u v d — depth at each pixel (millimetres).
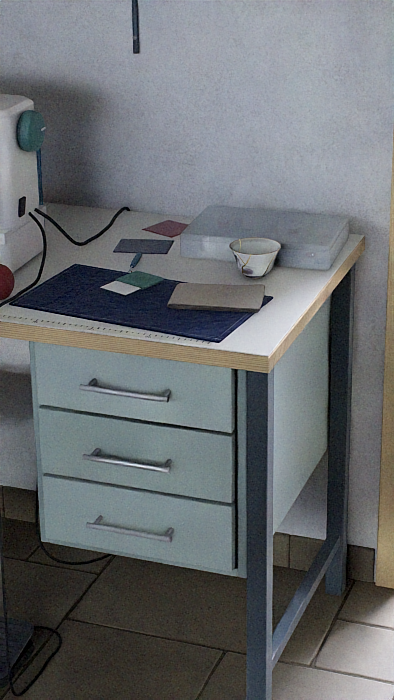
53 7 2907
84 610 3062
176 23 2833
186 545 2538
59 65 2949
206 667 2876
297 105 2812
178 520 2525
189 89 2874
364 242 2836
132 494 2537
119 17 2868
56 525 2617
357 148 2803
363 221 2853
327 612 3043
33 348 2517
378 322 2921
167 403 2445
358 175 2822
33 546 3295
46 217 2701
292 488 2760
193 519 2513
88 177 3020
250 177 2899
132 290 2564
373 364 2958
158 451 2486
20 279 2646
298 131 2830
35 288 2594
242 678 2842
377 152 2793
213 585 3141
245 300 2507
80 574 3187
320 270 2667
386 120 2764
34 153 2670
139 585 3145
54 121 2999
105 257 2744
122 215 2965
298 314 2479
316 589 3122
